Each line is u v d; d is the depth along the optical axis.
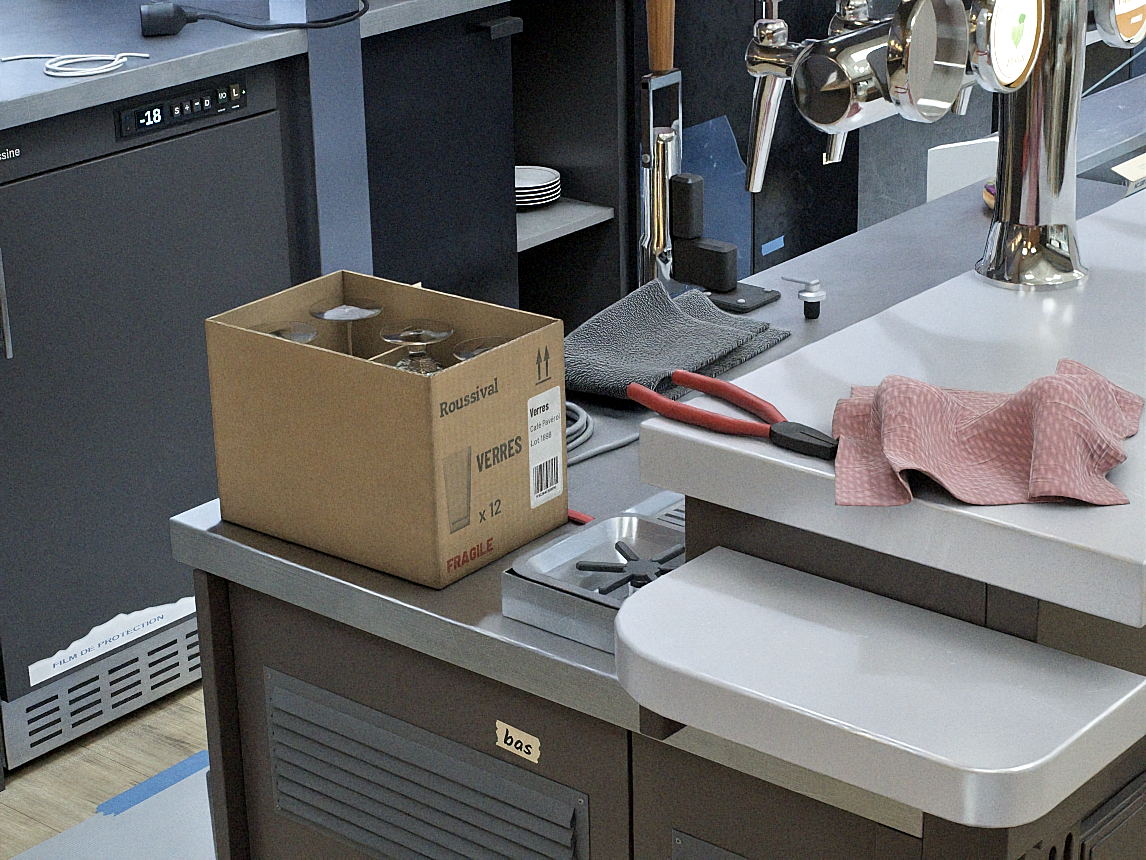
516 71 4.595
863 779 1.450
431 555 1.983
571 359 2.415
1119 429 1.601
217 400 2.091
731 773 1.821
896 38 1.718
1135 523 1.516
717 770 1.830
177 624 3.854
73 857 3.489
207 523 2.131
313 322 2.175
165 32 3.696
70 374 3.573
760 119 1.854
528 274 4.730
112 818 3.590
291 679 2.135
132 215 3.598
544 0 4.498
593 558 1.984
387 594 1.987
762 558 1.677
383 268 4.041
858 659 1.528
